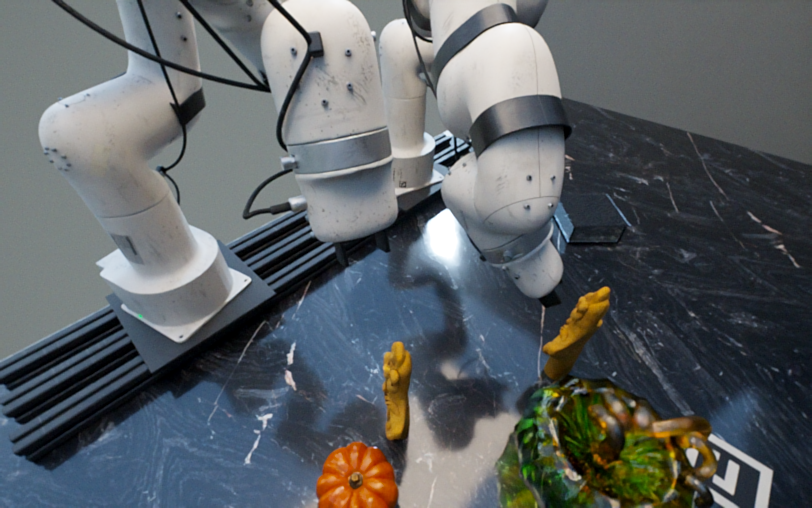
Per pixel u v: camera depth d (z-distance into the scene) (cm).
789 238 68.5
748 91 121.8
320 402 46.0
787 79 114.4
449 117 34.8
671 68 132.7
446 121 35.9
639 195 78.8
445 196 37.0
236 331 53.7
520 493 38.8
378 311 56.3
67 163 34.2
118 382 44.7
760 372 48.8
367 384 47.7
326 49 22.2
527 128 27.7
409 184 72.5
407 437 42.9
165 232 43.0
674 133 100.3
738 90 123.4
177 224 44.3
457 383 47.8
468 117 32.3
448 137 92.1
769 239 68.3
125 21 37.9
